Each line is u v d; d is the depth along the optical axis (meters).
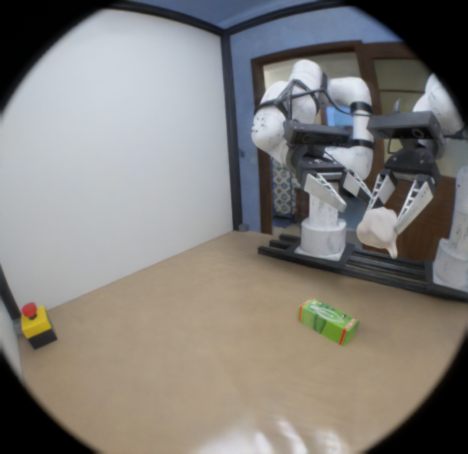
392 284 0.441
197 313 0.444
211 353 0.338
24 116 0.299
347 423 0.180
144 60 0.493
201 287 0.539
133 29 0.423
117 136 0.508
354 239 2.946
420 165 0.211
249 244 0.776
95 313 0.432
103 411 0.207
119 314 0.436
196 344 0.359
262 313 0.432
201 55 0.634
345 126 6.019
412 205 0.208
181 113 0.642
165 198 0.665
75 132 0.418
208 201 0.801
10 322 0.297
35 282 0.392
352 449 0.139
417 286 0.393
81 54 0.349
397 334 0.303
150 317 0.431
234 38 1.694
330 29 1.124
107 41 0.386
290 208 3.941
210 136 0.752
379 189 0.271
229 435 0.194
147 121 0.563
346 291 0.464
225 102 0.763
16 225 0.343
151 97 0.551
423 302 0.359
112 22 0.365
